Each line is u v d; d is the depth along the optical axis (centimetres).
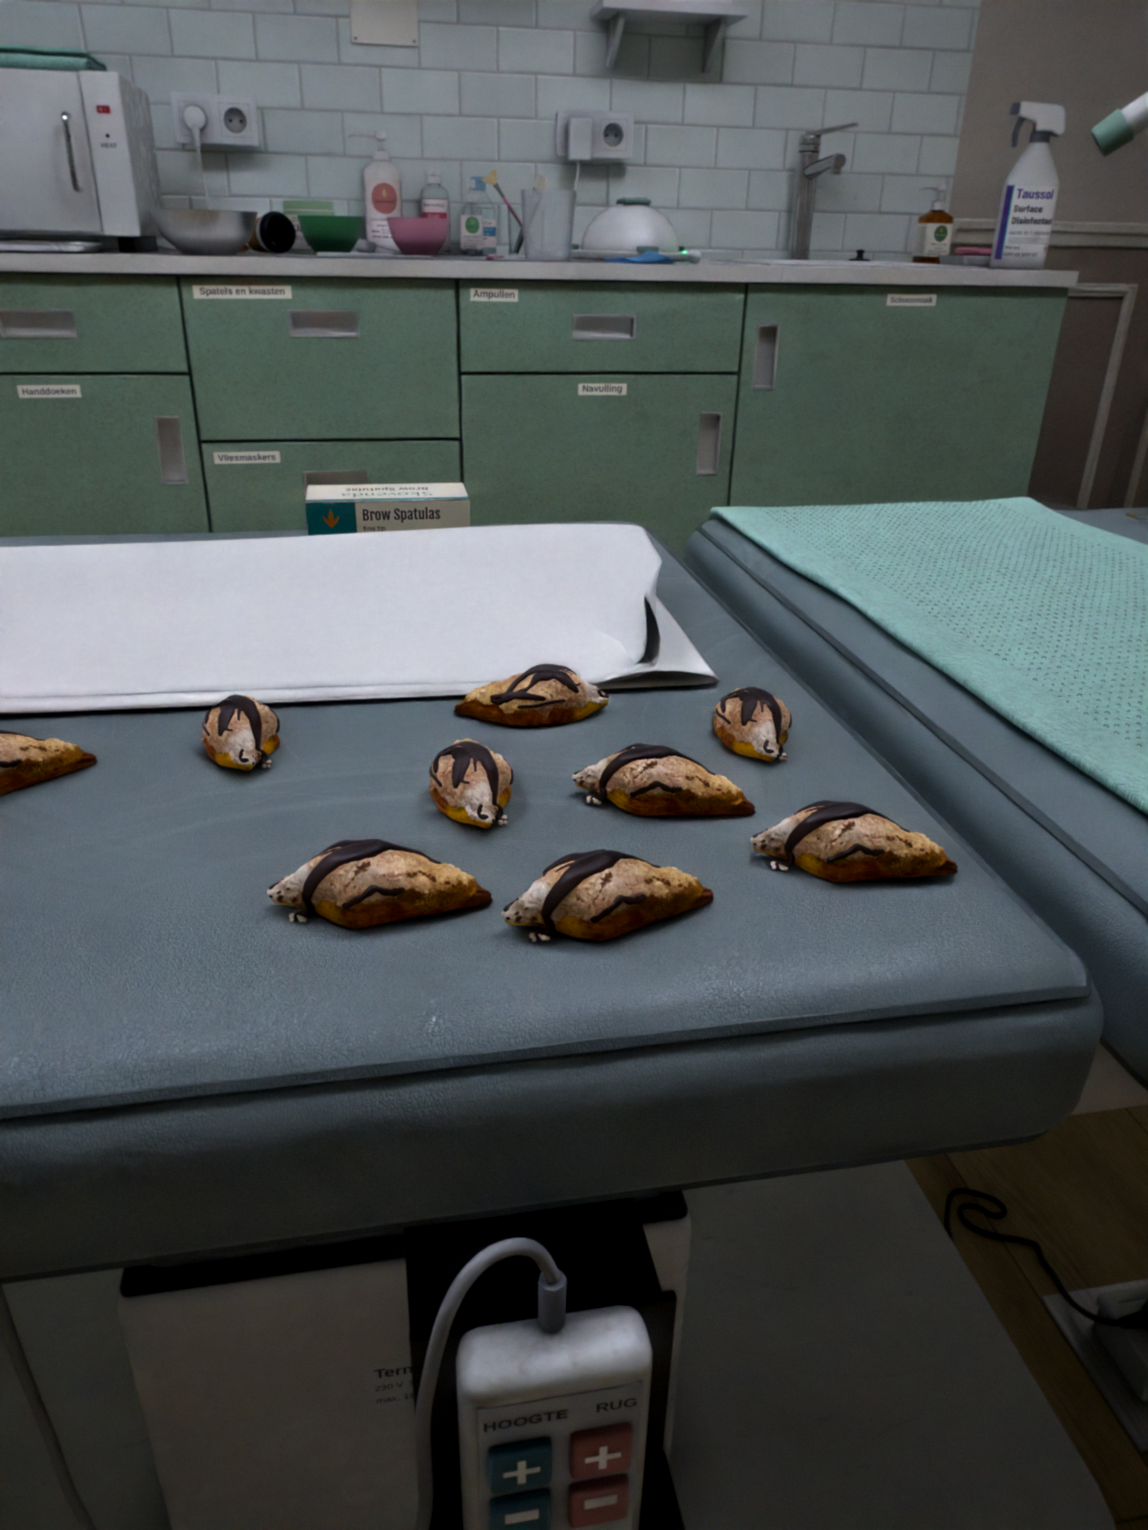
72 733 51.4
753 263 194.5
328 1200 32.7
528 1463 33.5
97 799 45.6
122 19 193.1
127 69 196.4
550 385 186.4
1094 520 95.3
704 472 198.1
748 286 185.4
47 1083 31.1
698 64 213.0
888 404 199.1
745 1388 89.3
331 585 69.5
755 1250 101.5
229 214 169.7
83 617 65.0
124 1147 30.8
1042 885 45.8
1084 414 261.1
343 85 203.6
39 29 191.5
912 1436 86.0
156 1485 81.5
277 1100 31.7
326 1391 68.6
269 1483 71.6
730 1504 81.1
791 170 224.6
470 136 211.1
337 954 36.0
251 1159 31.5
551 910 36.6
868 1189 108.3
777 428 197.2
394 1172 32.7
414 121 208.3
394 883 37.0
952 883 40.9
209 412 178.2
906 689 59.9
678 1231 68.8
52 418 174.2
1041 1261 107.7
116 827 43.7
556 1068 33.2
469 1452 33.8
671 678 58.5
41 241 171.0
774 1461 84.0
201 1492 70.7
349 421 182.9
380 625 64.7
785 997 35.1
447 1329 30.7
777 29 212.9
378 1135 32.1
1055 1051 36.0
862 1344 93.1
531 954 36.4
